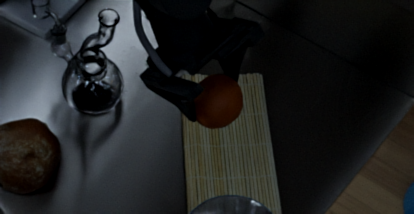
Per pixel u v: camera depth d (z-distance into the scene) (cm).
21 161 132.7
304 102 145.9
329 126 143.3
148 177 137.7
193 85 110.4
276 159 139.7
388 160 134.5
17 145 133.2
